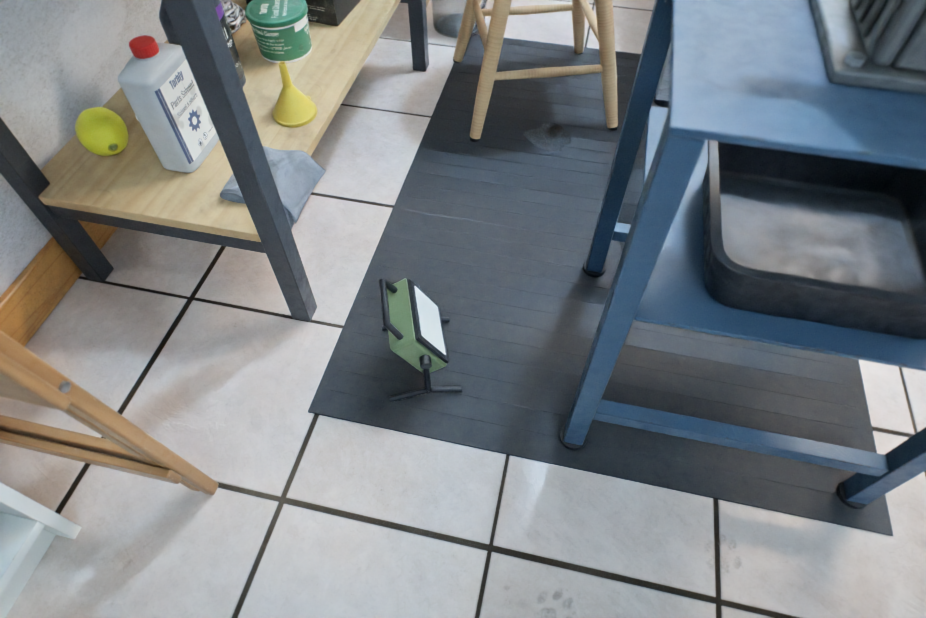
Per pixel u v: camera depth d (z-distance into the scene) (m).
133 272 1.137
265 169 0.810
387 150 1.352
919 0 0.425
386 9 1.297
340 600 0.799
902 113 0.453
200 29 0.626
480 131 1.349
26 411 0.964
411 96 1.474
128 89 0.856
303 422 0.953
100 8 1.083
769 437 0.806
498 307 1.085
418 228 1.202
